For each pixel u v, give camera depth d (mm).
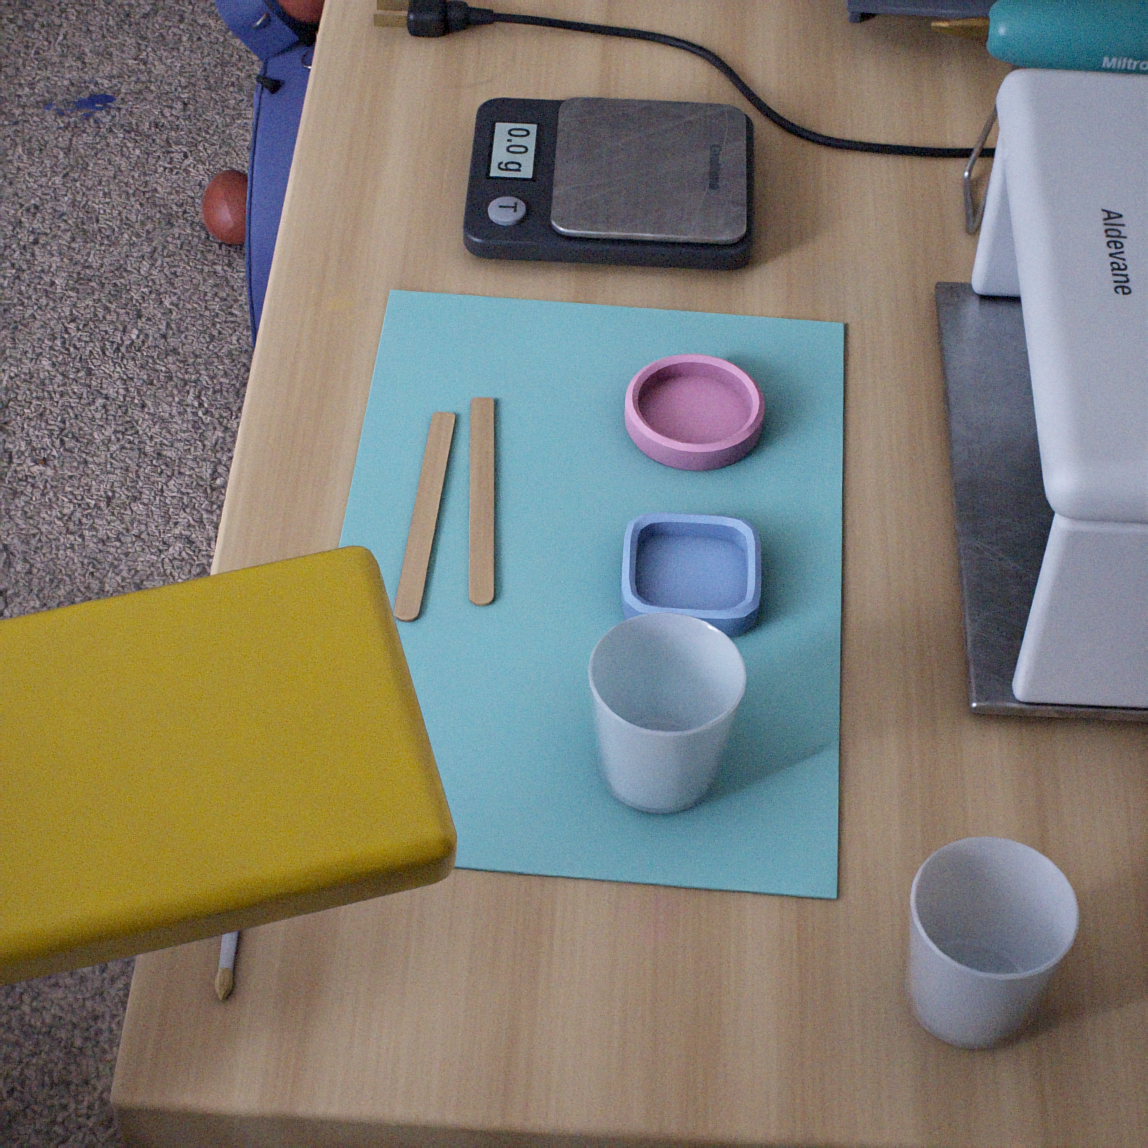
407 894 847
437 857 375
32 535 1980
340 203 1092
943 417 1008
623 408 1006
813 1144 787
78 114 2347
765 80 1158
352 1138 799
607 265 1067
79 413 2074
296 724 381
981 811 874
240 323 2152
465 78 1155
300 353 1027
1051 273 874
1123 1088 799
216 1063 801
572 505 969
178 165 2297
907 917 843
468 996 820
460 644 920
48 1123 1626
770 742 892
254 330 1798
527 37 1178
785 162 1117
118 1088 794
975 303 1042
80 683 381
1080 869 858
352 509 965
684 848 860
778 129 1133
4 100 2361
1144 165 915
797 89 1154
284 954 829
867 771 885
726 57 1170
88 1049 1664
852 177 1111
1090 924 842
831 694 907
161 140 2322
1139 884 854
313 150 1117
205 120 2343
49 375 2105
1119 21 1003
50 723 377
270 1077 798
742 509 969
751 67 1165
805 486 978
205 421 2070
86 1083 1647
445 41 1175
